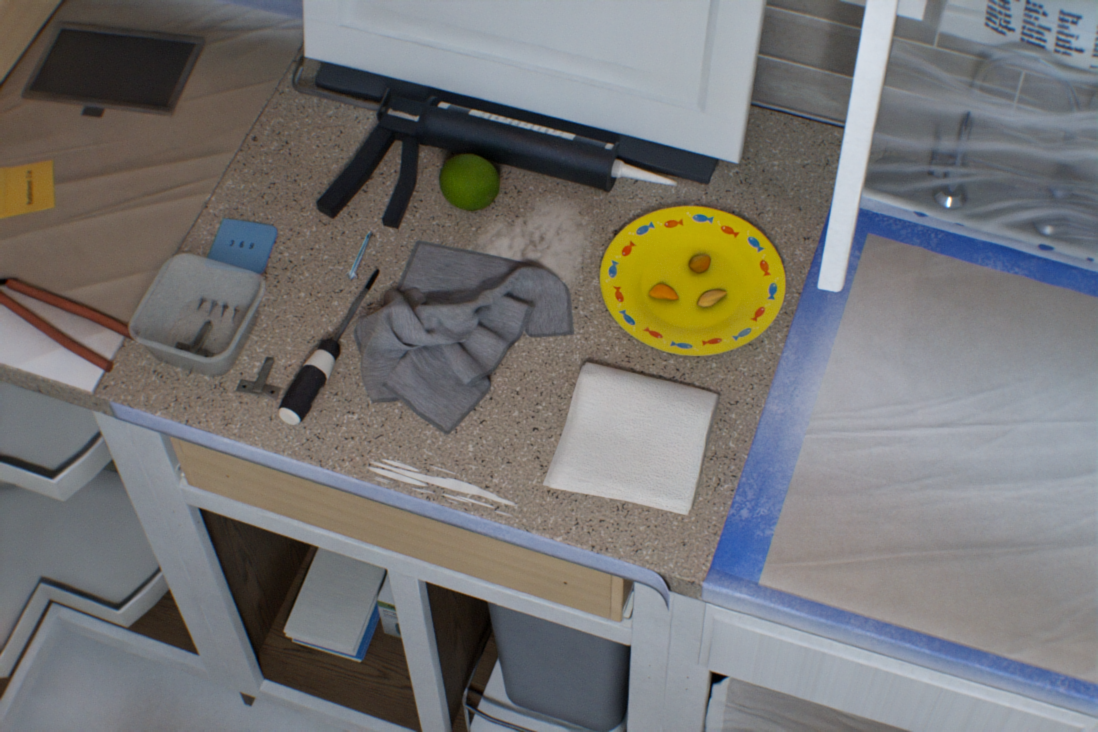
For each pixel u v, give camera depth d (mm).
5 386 2250
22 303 1840
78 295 1845
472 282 1845
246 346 1803
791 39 1890
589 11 1853
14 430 2209
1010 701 1641
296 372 1783
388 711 2400
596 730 2345
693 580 1637
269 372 1781
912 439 1723
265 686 2422
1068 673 1570
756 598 1616
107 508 2561
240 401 1763
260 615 2418
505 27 1904
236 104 2005
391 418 1748
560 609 1857
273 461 1743
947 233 1870
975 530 1661
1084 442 1717
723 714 2005
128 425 1869
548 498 1692
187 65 2035
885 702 1725
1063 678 1565
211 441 1757
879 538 1653
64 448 2192
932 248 1861
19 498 2573
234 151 1961
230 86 2022
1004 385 1760
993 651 1585
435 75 1979
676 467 1701
